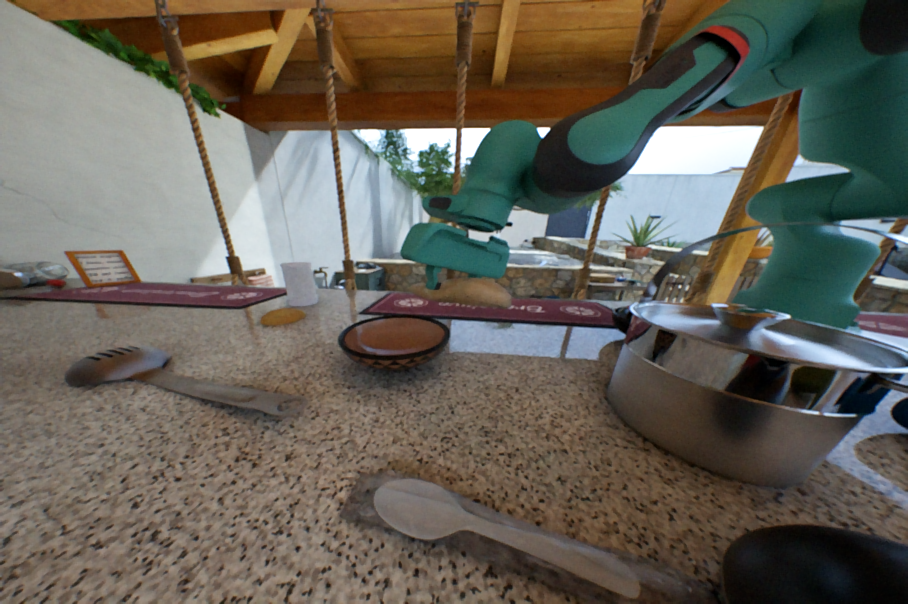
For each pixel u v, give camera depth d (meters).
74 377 0.266
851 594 0.081
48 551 0.130
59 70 0.852
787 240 0.457
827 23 0.271
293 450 0.195
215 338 0.397
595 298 3.190
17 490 0.160
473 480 0.175
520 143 0.311
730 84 0.276
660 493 0.169
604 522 0.151
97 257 0.730
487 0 1.044
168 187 1.183
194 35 1.102
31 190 0.815
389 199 4.181
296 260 2.118
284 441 0.203
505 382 0.295
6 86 0.758
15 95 0.774
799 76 0.311
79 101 0.899
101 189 0.969
